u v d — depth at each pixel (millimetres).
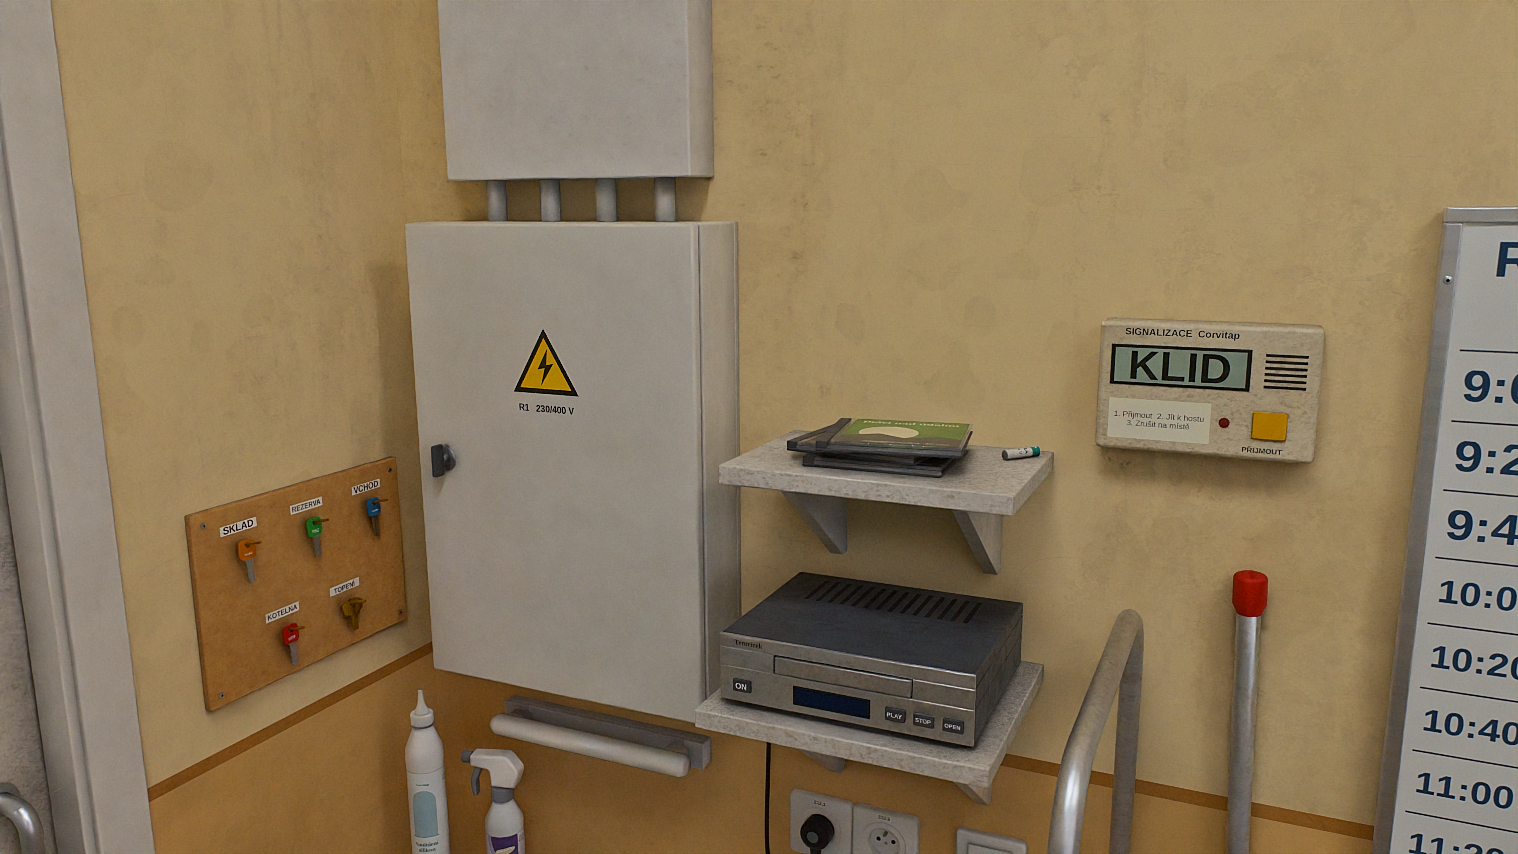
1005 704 1140
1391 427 1057
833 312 1271
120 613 1156
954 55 1164
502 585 1403
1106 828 1246
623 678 1350
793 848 1414
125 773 1175
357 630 1465
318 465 1399
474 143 1360
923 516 1270
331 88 1371
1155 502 1160
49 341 1067
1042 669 1232
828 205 1251
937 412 1241
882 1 1185
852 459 1115
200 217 1219
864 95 1211
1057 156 1139
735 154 1286
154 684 1212
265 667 1332
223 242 1248
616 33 1253
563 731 1470
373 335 1467
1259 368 1062
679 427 1253
